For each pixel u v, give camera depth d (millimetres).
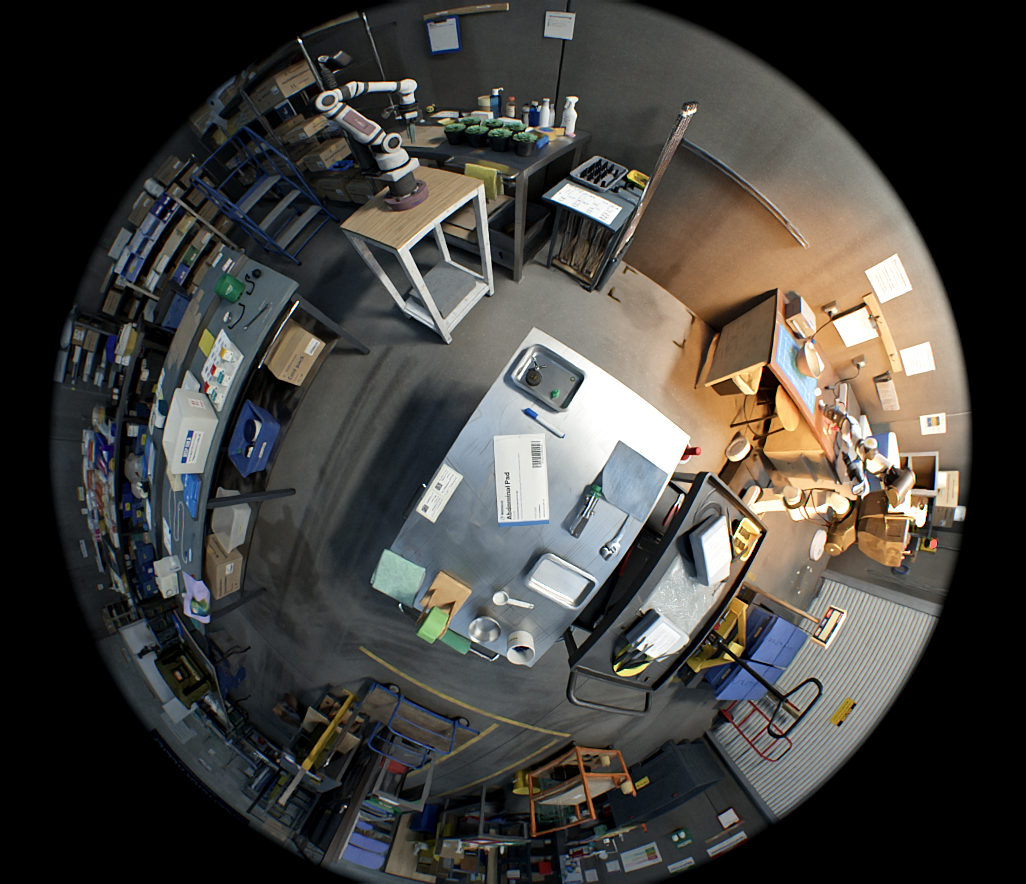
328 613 1502
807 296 705
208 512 1227
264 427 1099
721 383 1438
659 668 691
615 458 789
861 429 741
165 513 671
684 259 1233
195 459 615
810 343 735
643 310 1588
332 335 1274
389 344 1575
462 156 699
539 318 1582
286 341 1070
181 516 674
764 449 1422
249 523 1229
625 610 669
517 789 1148
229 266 728
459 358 1571
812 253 479
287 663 1466
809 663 905
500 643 767
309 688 1455
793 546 1520
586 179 837
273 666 1457
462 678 1488
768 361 846
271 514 1529
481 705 1475
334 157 958
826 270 469
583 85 400
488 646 766
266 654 1464
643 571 711
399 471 1545
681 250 1184
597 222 836
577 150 842
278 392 1262
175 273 857
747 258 873
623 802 888
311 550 1521
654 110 396
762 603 1304
